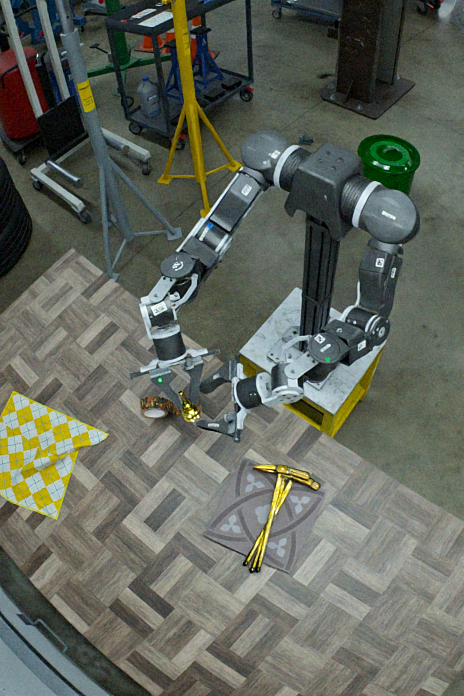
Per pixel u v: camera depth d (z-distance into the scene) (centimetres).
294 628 82.6
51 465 101.1
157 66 231.2
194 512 97.1
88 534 92.7
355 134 296.2
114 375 115.2
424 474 179.0
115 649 77.7
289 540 92.5
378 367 205.9
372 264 93.0
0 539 89.5
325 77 338.0
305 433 107.6
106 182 204.3
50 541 90.8
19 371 114.9
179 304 85.9
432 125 305.7
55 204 263.4
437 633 80.3
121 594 85.4
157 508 97.2
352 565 90.5
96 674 129.4
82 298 128.0
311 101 317.9
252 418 109.6
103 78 348.0
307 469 102.9
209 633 81.6
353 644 80.2
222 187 267.3
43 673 100.8
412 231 89.5
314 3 382.8
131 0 463.5
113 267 230.9
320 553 92.2
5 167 216.3
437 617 82.5
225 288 228.7
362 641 80.5
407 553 91.5
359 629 82.1
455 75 351.2
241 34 385.6
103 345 119.8
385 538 93.7
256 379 85.9
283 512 95.9
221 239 100.1
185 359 90.5
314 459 104.2
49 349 118.8
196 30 275.4
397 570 89.4
